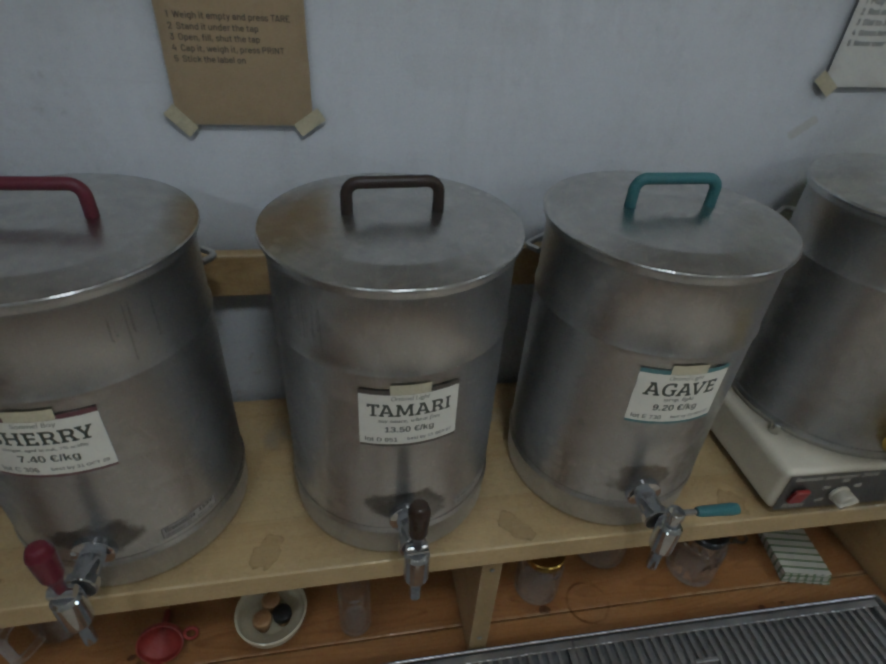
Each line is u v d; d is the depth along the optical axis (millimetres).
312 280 467
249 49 608
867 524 1040
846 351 679
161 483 581
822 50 719
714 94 729
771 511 764
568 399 647
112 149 651
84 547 575
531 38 654
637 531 726
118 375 493
